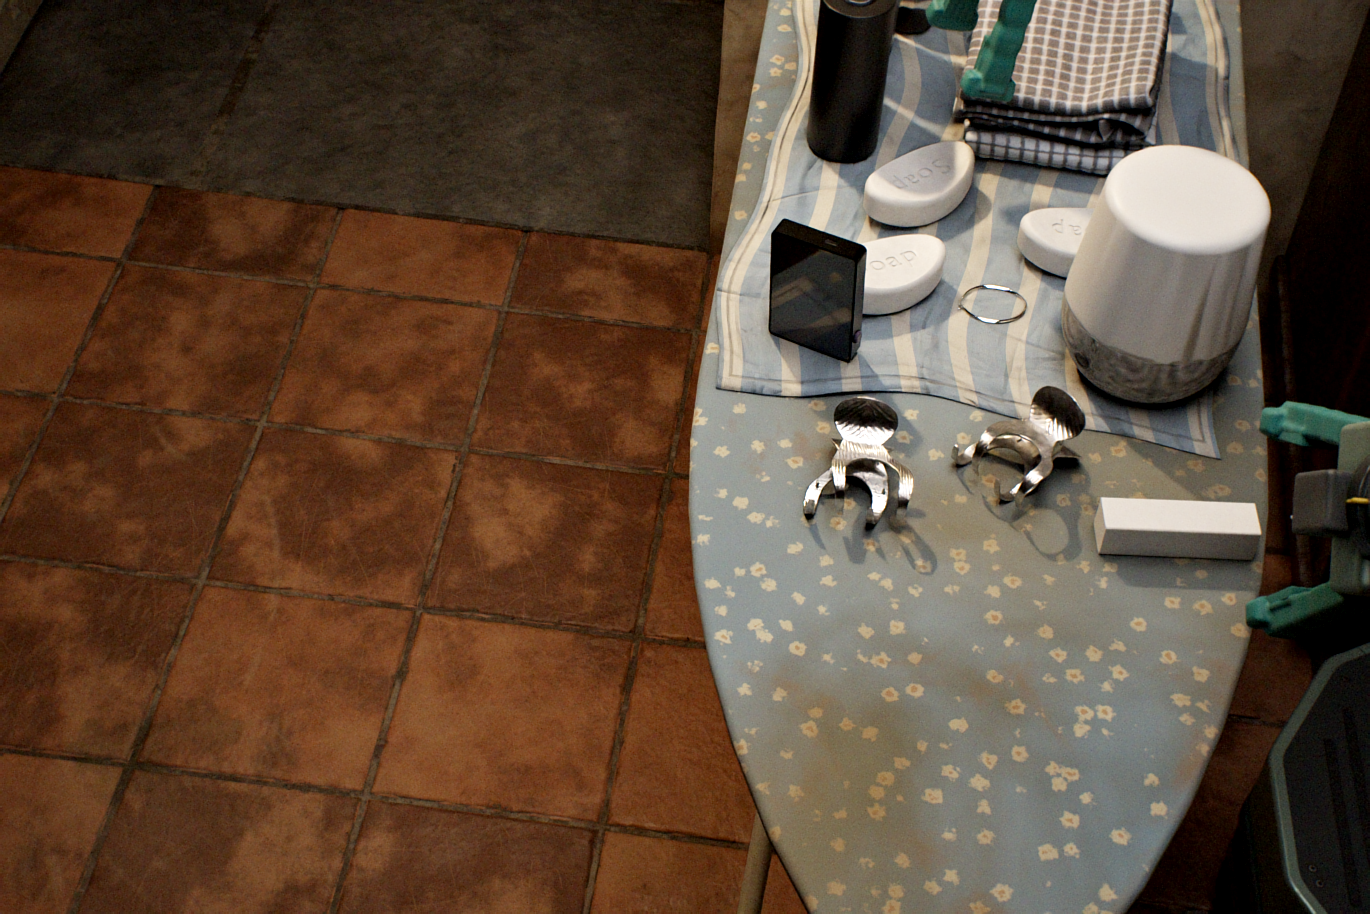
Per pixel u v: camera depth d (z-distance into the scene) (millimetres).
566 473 2547
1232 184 1357
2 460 2528
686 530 2493
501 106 3014
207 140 2939
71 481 2509
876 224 1548
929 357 1455
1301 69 2494
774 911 2153
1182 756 1240
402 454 2558
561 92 3041
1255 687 2370
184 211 2839
